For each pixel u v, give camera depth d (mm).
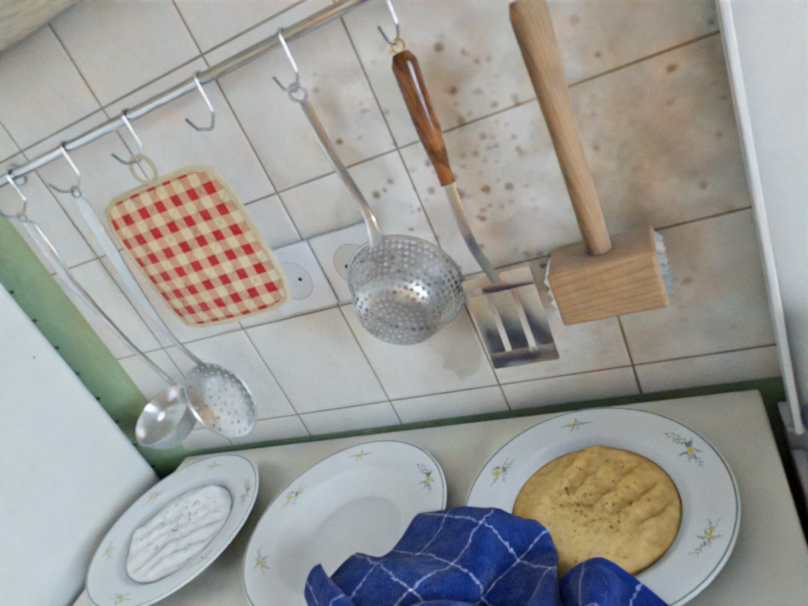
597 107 502
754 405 573
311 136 593
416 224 613
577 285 499
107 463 861
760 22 400
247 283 642
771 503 484
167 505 792
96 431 856
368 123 568
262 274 631
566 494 532
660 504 494
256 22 546
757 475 510
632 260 474
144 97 623
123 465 883
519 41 429
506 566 480
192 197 598
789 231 457
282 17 536
